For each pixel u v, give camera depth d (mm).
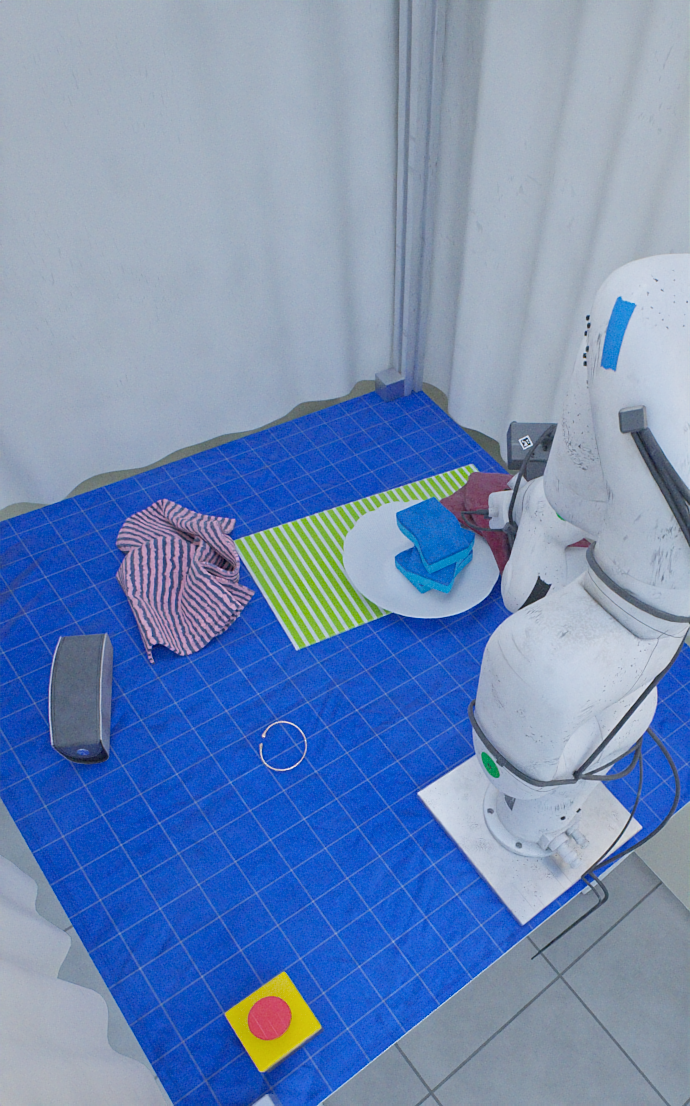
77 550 941
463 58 841
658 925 1705
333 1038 701
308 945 741
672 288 334
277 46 766
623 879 1750
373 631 949
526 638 443
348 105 861
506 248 927
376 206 965
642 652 463
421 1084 1460
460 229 977
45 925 660
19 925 606
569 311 899
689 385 345
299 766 838
